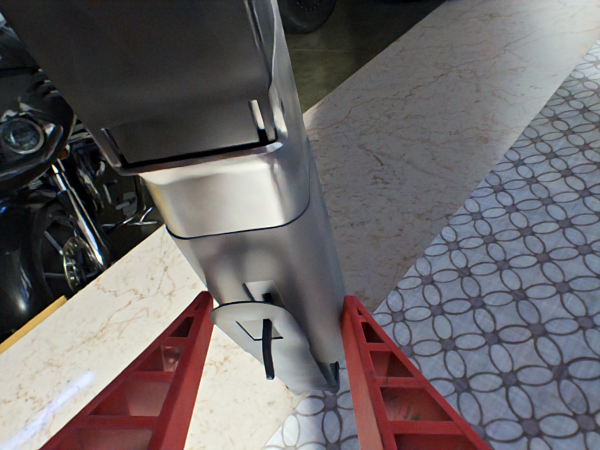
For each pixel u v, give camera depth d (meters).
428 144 0.476
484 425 0.247
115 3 0.055
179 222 0.090
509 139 0.437
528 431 0.238
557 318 0.280
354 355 0.111
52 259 1.254
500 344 0.280
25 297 1.030
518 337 0.279
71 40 0.059
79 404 0.356
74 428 0.079
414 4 3.292
